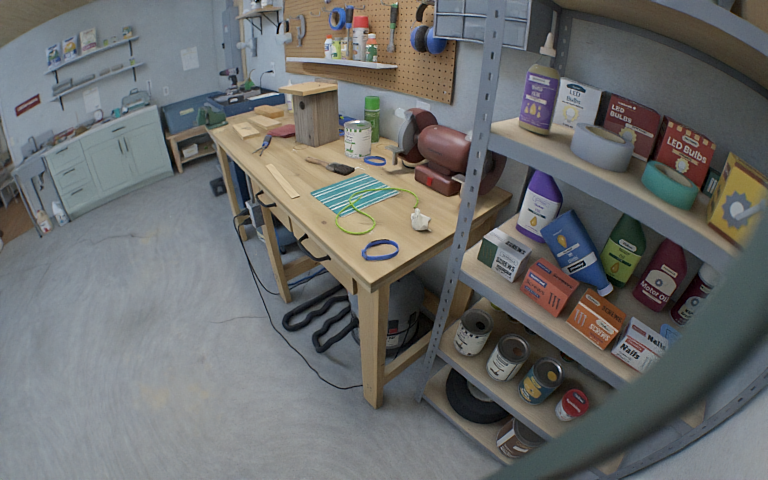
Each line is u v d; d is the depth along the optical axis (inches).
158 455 32.85
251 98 74.73
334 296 68.48
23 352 35.97
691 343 2.06
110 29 77.71
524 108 20.82
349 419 45.13
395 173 40.78
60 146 71.70
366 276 24.87
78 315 52.60
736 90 11.61
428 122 38.29
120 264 70.98
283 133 53.42
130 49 90.54
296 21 58.36
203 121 58.91
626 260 23.85
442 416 45.76
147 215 93.29
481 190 32.90
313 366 53.44
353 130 42.11
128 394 40.69
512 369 30.14
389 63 43.84
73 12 57.81
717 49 9.80
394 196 35.68
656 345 16.31
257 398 46.61
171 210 96.30
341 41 45.07
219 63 122.50
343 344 58.03
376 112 47.05
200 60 119.14
